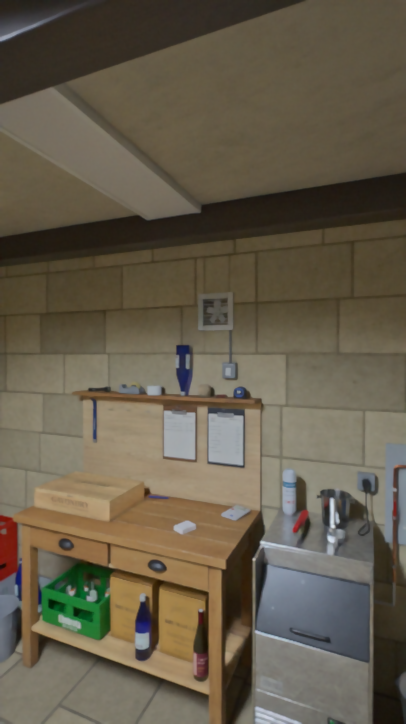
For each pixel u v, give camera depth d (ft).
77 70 2.634
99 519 6.878
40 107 3.618
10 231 7.673
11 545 9.560
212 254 7.680
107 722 6.107
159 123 4.075
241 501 7.433
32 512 7.213
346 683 4.880
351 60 3.199
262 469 7.348
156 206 6.043
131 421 8.361
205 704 6.422
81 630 6.923
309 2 2.672
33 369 9.521
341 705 4.906
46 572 9.441
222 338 7.623
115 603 6.887
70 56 2.510
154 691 6.679
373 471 6.608
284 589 5.421
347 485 6.771
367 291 6.609
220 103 3.749
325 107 3.808
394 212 5.267
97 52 2.476
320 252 6.893
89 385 8.874
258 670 5.316
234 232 6.139
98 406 8.690
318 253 6.907
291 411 7.129
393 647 6.522
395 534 6.350
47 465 9.383
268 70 3.312
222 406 7.557
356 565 5.218
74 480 7.896
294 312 7.081
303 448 7.052
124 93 3.606
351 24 2.850
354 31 2.911
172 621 6.457
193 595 6.328
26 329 9.592
